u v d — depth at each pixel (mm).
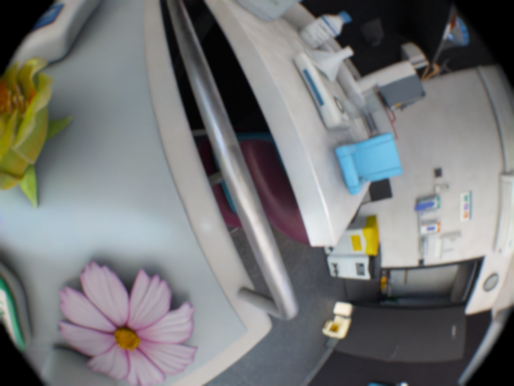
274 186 236
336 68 259
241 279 105
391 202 1393
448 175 843
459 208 791
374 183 1390
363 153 172
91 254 51
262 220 62
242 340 94
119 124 68
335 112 169
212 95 57
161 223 78
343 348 1429
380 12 183
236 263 105
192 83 57
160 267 73
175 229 82
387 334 1240
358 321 1730
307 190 155
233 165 59
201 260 88
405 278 3370
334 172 176
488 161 401
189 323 66
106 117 62
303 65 169
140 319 53
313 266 1644
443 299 2188
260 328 106
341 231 165
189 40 53
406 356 758
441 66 381
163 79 88
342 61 458
